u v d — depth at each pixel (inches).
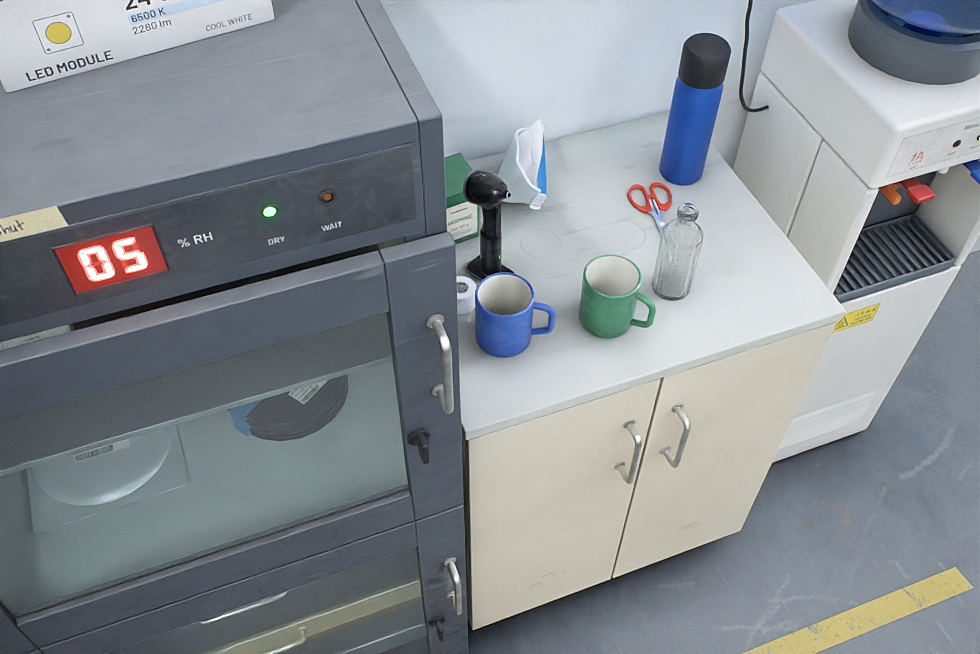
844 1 59.71
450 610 60.17
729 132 69.91
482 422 48.79
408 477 46.43
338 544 48.27
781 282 55.15
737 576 75.35
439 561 54.19
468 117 59.58
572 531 62.98
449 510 50.09
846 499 79.82
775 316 53.51
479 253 56.35
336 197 32.08
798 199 62.68
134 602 45.11
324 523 46.26
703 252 56.60
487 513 56.35
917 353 89.76
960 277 96.00
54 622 43.80
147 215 29.74
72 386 32.80
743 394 57.14
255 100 31.51
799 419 76.21
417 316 36.93
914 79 54.34
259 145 30.08
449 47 55.10
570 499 59.16
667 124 58.27
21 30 30.36
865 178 55.50
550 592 69.82
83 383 32.89
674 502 65.75
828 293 54.65
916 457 82.51
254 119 30.89
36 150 29.81
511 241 57.01
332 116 31.03
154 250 30.82
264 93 31.75
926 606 73.90
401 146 31.48
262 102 31.45
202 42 33.55
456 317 37.89
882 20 53.99
